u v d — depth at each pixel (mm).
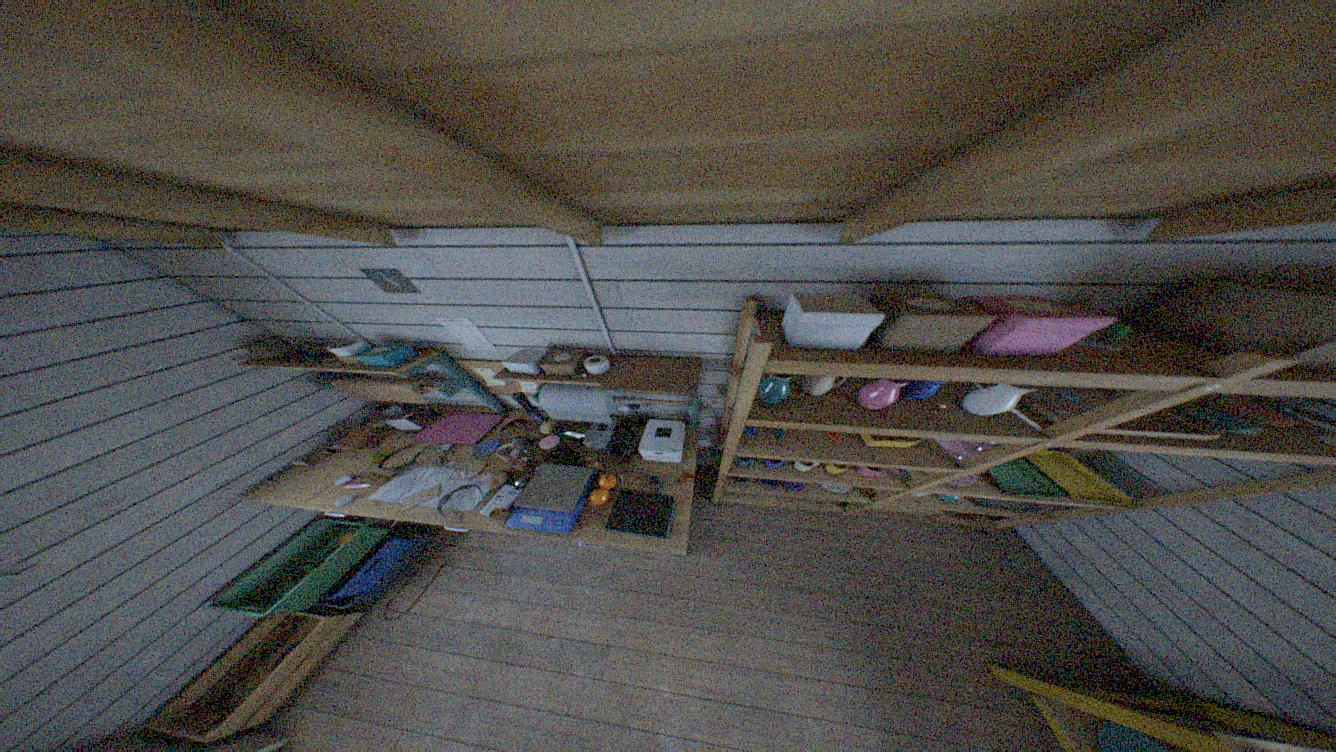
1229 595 938
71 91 209
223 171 357
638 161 315
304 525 1298
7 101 222
